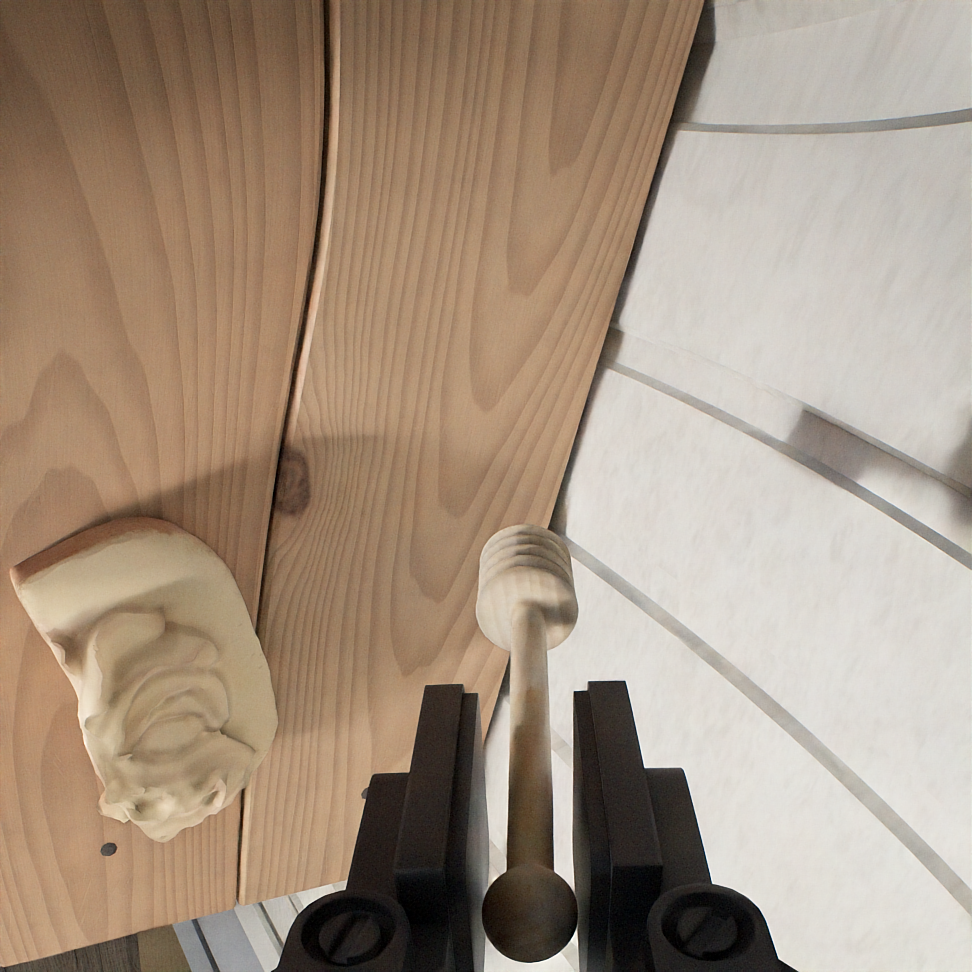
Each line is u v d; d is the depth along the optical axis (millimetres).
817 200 198
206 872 375
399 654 345
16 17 154
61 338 186
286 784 364
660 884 84
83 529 232
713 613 289
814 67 201
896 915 243
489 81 194
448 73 189
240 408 231
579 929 112
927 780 223
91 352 193
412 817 91
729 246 223
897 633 219
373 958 79
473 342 251
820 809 262
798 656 254
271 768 353
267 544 280
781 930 288
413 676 358
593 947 93
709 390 257
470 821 95
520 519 323
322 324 222
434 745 101
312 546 285
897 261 185
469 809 94
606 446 300
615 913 87
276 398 234
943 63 180
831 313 202
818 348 209
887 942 248
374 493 282
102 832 325
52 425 202
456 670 368
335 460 263
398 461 276
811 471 227
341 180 192
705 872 93
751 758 283
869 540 218
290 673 322
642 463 287
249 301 205
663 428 273
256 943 836
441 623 344
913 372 188
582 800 99
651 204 242
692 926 80
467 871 90
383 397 253
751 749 282
